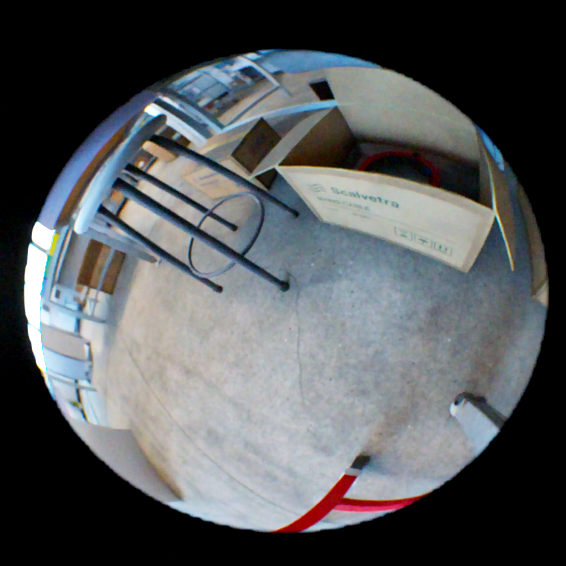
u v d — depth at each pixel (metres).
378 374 0.400
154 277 0.989
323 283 0.525
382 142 0.468
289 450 0.425
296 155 0.405
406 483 0.244
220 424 0.544
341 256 0.522
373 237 0.493
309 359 0.484
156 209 0.298
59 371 1.102
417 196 0.255
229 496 0.428
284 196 0.684
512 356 0.235
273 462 0.429
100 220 2.486
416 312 0.399
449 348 0.339
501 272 0.303
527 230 0.231
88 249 1.112
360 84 0.275
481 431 0.111
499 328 0.281
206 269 0.766
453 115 0.181
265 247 0.652
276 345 0.537
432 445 0.272
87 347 1.796
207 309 0.700
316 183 0.383
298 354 0.501
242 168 0.619
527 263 0.247
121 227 0.361
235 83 2.294
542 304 0.179
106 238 0.718
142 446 0.740
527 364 0.183
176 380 0.691
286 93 1.023
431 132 0.308
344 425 0.393
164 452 0.637
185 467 0.557
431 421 0.303
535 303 0.211
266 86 1.672
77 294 1.364
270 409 0.489
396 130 0.383
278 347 0.532
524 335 0.224
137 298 1.049
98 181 0.177
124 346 1.019
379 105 0.318
